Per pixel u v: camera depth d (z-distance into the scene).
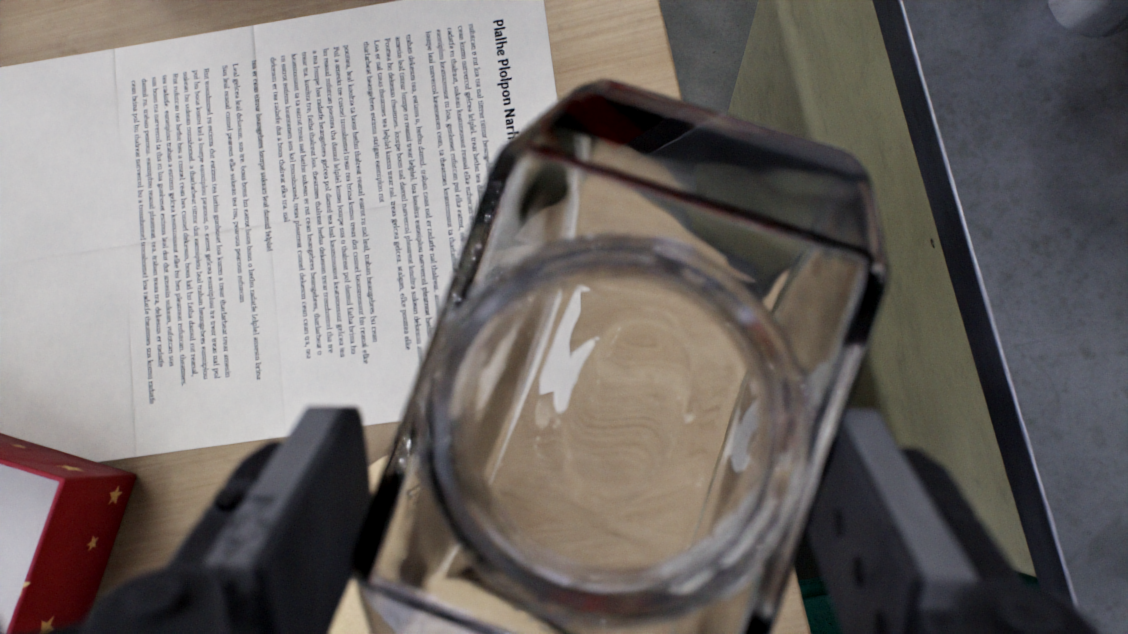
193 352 0.415
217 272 0.419
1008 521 0.510
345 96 0.426
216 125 0.431
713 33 1.335
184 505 0.404
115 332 0.420
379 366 0.405
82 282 0.426
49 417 0.417
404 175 0.417
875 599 0.095
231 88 0.433
